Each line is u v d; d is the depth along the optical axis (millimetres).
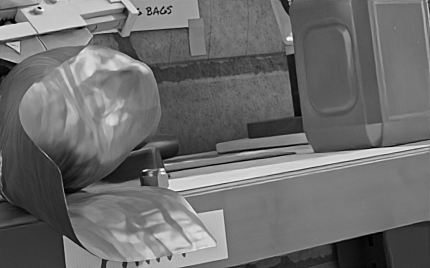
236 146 1061
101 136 643
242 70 1224
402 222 698
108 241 541
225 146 1066
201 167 839
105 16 761
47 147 575
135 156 719
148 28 1151
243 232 623
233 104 1213
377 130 784
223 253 612
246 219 625
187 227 577
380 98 783
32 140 556
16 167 531
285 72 1261
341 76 796
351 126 793
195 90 1184
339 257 1277
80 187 658
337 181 668
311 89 818
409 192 704
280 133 1062
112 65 672
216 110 1199
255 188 630
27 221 548
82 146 610
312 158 764
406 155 706
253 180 634
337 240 664
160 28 1160
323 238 658
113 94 667
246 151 1049
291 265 1243
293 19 826
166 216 576
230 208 619
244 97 1223
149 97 695
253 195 629
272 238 635
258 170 706
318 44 810
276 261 1231
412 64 808
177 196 596
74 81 637
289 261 1242
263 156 845
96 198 586
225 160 849
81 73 650
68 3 729
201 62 1192
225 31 1215
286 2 1083
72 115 595
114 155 661
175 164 893
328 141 814
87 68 657
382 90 785
